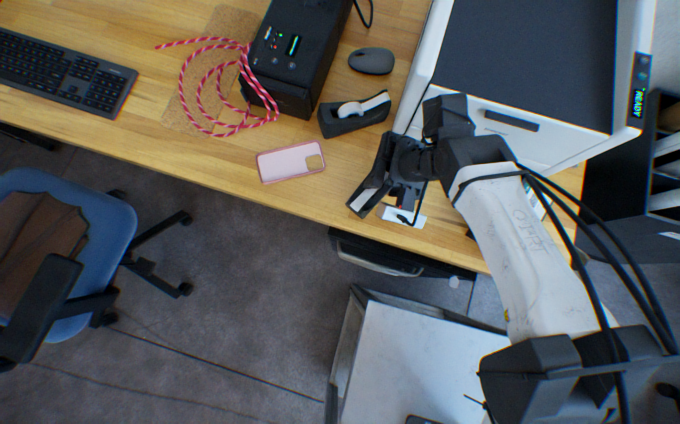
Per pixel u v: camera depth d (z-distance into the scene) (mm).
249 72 560
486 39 488
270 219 1373
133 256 1330
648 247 1032
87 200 900
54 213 887
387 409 524
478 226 304
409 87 483
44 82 650
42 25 697
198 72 672
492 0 514
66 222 866
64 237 851
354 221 610
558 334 210
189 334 1265
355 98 669
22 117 648
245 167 631
